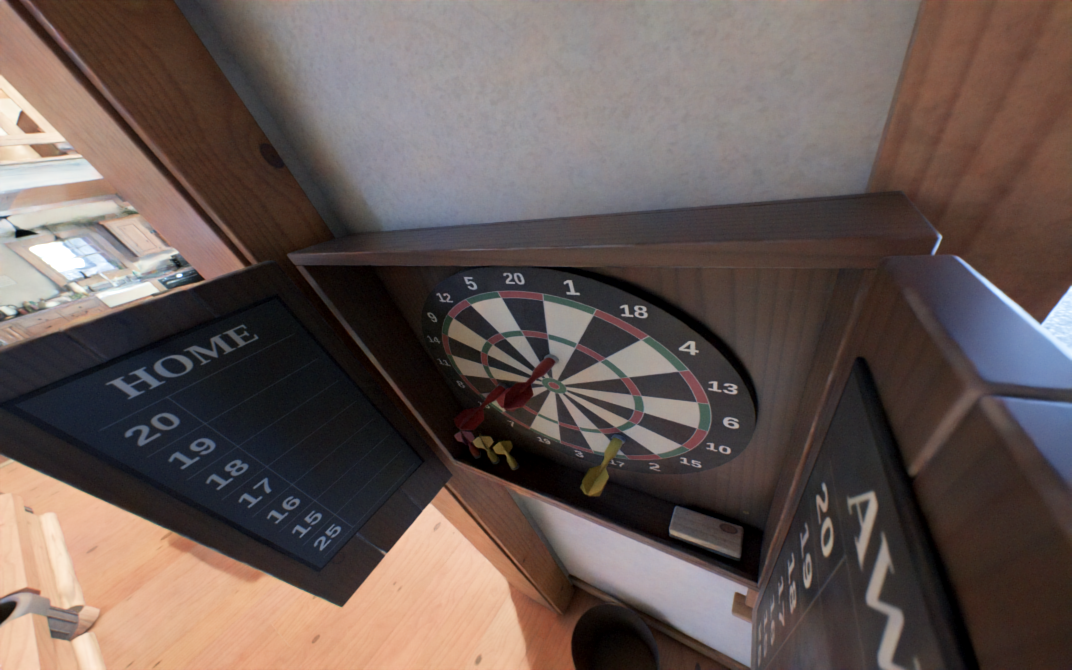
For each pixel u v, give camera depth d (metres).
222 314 0.346
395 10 0.269
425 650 1.331
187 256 0.491
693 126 0.230
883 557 0.089
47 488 2.662
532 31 0.237
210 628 1.545
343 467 0.467
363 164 0.397
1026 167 0.165
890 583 0.084
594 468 0.403
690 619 1.020
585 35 0.225
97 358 0.282
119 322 0.290
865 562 0.100
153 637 1.556
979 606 0.060
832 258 0.151
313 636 1.443
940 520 0.073
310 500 0.434
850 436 0.124
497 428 0.647
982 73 0.153
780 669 0.199
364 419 0.487
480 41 0.256
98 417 0.283
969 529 0.064
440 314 0.449
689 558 0.447
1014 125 0.158
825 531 0.142
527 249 0.228
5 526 1.374
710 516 0.469
